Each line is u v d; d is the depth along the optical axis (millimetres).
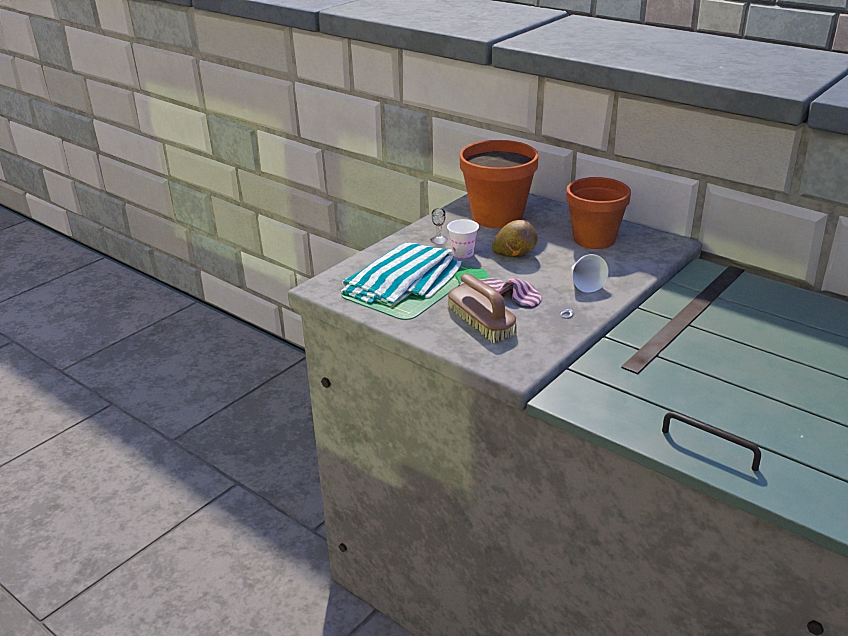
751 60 1816
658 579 1430
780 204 1736
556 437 1441
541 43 1971
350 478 1903
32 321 3233
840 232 1677
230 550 2251
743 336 1575
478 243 1875
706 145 1771
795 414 1383
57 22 3151
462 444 1606
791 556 1241
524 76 1987
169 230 3247
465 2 2314
